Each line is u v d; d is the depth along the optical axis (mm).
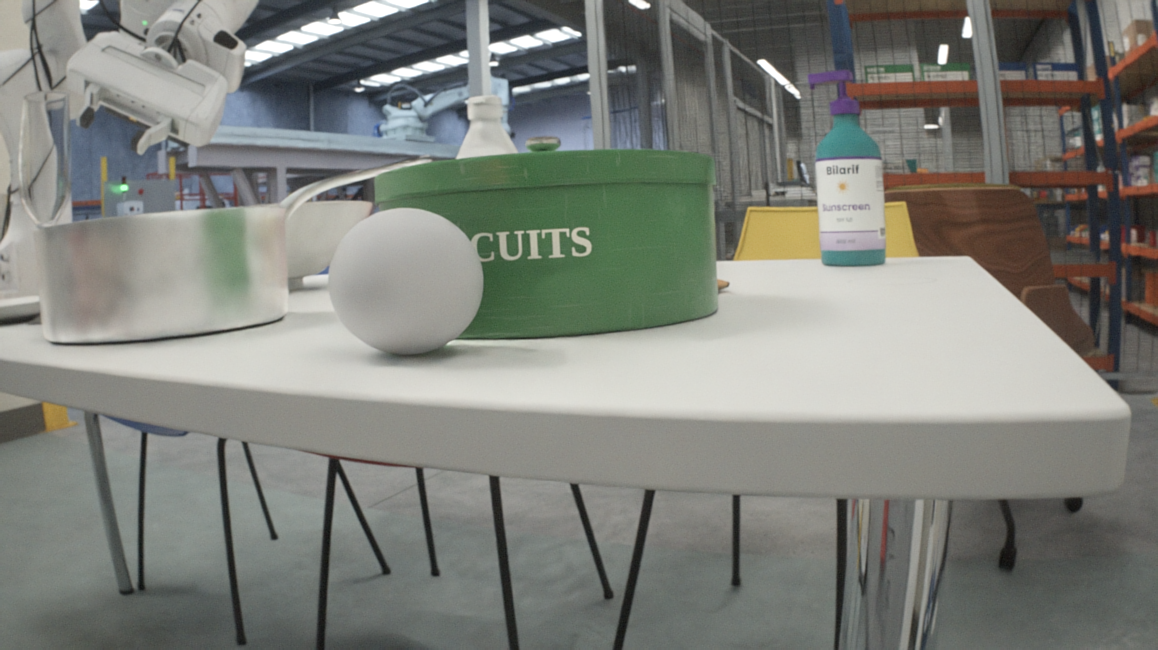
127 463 2769
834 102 800
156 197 8826
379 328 328
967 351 277
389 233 326
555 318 388
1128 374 2764
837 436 207
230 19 842
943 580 253
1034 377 222
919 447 197
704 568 1788
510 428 249
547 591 1722
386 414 269
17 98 950
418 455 265
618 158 386
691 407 227
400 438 268
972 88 3057
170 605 1582
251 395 298
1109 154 2805
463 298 330
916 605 249
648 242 398
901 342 311
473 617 1600
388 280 319
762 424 215
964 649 1237
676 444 227
